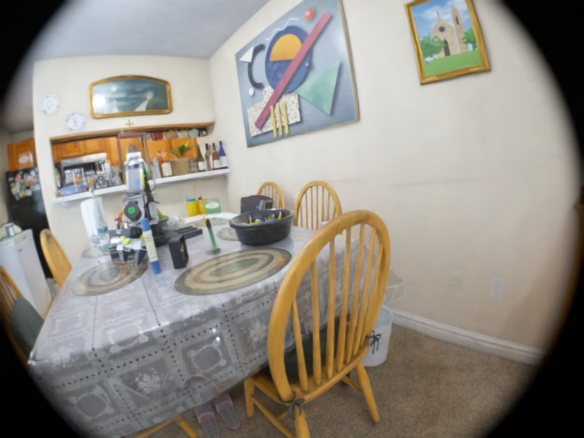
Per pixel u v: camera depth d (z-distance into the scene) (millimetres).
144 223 790
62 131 1767
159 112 2318
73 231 1899
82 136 1977
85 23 1340
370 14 1152
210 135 2941
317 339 571
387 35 1124
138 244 853
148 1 1372
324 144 1642
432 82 1028
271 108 1921
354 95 1355
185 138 4654
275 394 627
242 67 2096
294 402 572
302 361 565
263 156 2197
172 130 2594
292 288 469
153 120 2309
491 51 781
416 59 1034
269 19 1743
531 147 766
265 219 1135
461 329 1141
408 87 1128
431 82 1028
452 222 1113
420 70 1040
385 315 1259
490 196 949
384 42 1149
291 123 1788
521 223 856
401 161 1260
